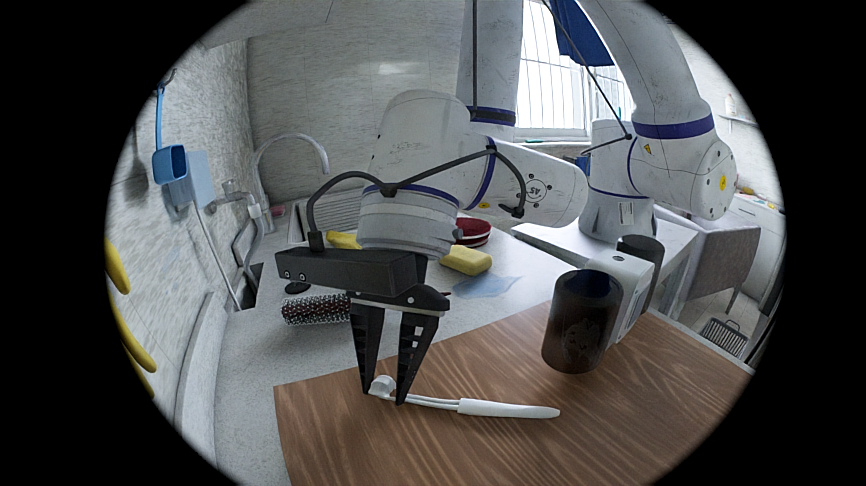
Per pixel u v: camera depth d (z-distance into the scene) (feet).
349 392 0.937
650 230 1.789
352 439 0.740
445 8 3.736
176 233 1.049
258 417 0.776
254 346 1.159
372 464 0.651
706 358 0.829
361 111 4.078
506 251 1.983
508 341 1.162
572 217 1.117
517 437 0.728
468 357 1.095
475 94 1.233
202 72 1.294
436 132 0.902
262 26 1.288
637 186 1.575
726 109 4.491
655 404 0.719
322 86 3.651
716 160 0.995
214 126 1.773
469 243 2.037
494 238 2.207
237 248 1.958
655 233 1.855
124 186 0.577
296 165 3.994
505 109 1.314
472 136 0.966
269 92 3.332
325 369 1.051
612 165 1.697
